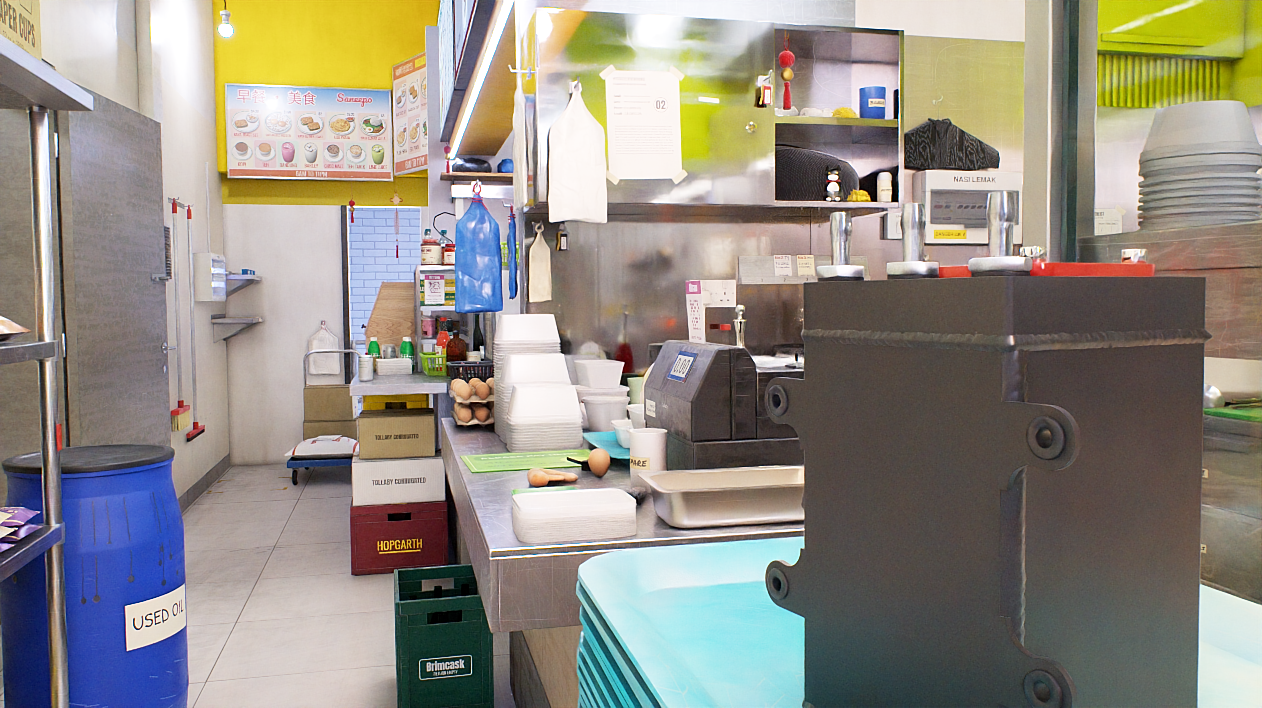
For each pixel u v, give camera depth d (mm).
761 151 2845
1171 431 339
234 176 7060
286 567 4500
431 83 6452
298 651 3412
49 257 2233
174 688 2590
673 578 566
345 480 6689
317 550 4806
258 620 3750
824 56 3192
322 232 7386
